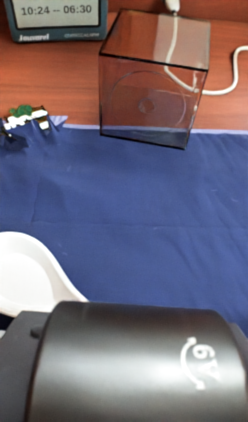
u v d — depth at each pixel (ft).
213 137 0.920
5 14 1.301
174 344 0.196
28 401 0.169
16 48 1.148
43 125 0.910
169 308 0.244
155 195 0.798
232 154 0.885
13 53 1.129
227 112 0.988
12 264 0.669
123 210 0.769
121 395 0.171
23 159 0.843
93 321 0.211
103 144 0.888
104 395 0.171
